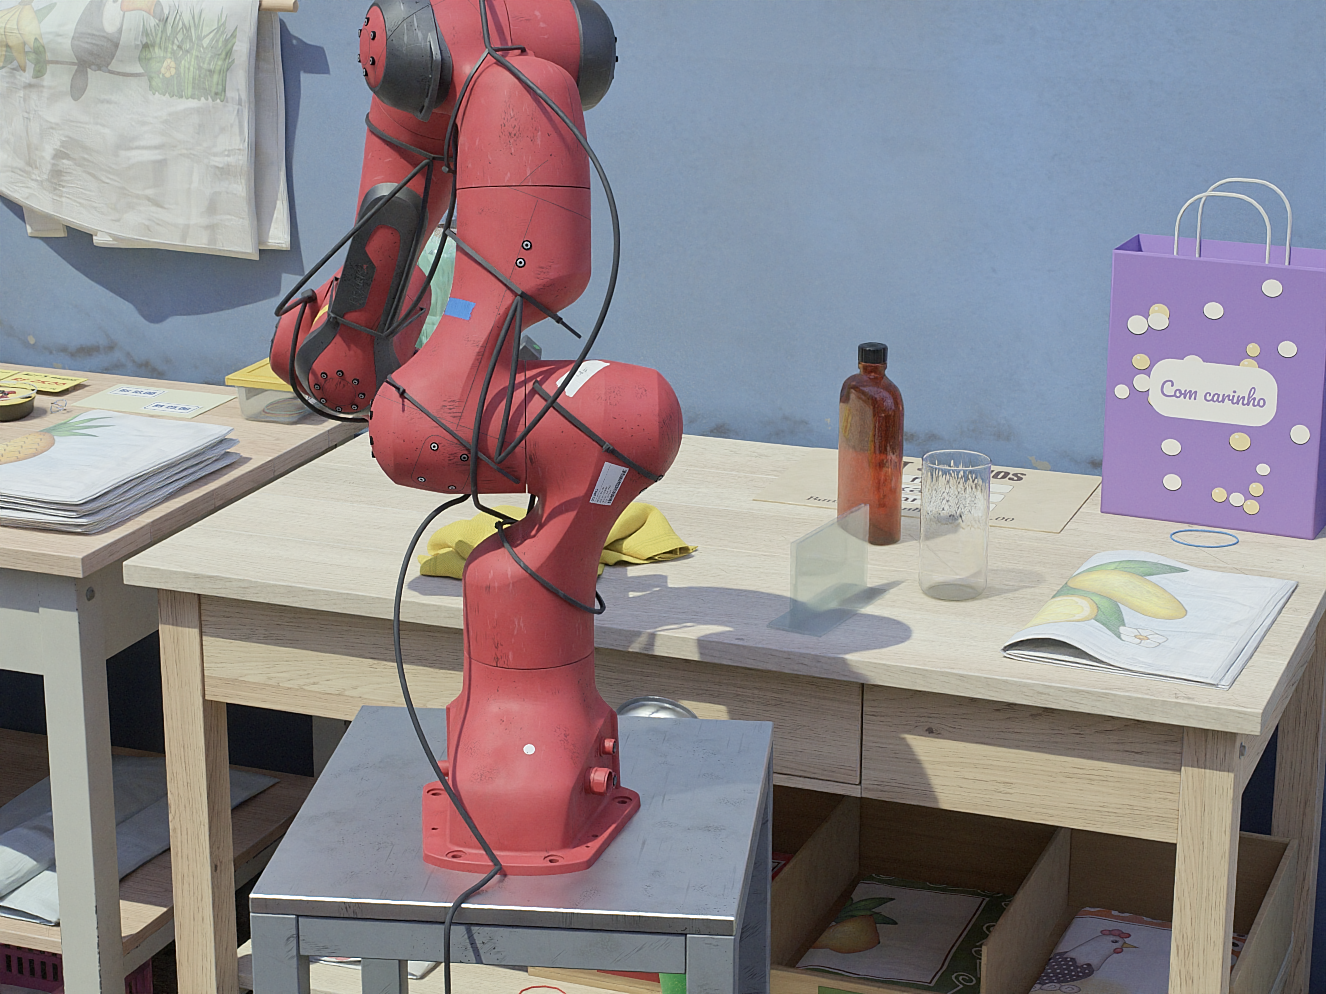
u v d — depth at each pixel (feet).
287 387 11.438
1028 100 10.630
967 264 10.890
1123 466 10.282
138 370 12.410
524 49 7.644
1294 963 10.801
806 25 10.869
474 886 7.343
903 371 11.104
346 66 11.638
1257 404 10.005
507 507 10.269
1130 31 10.420
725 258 11.251
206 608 9.824
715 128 11.119
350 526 10.193
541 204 7.428
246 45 11.591
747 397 11.378
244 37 11.581
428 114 7.630
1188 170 10.480
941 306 10.975
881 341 11.104
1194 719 8.504
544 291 7.449
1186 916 8.773
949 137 10.781
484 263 7.437
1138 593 9.316
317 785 8.052
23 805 11.891
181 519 10.460
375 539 10.044
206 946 10.204
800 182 11.050
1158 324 10.086
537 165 7.421
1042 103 10.614
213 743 10.026
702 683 9.183
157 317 12.300
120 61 11.773
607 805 7.834
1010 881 10.964
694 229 11.267
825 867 10.763
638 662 9.248
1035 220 10.745
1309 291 9.820
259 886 7.390
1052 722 8.777
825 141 10.967
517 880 7.429
